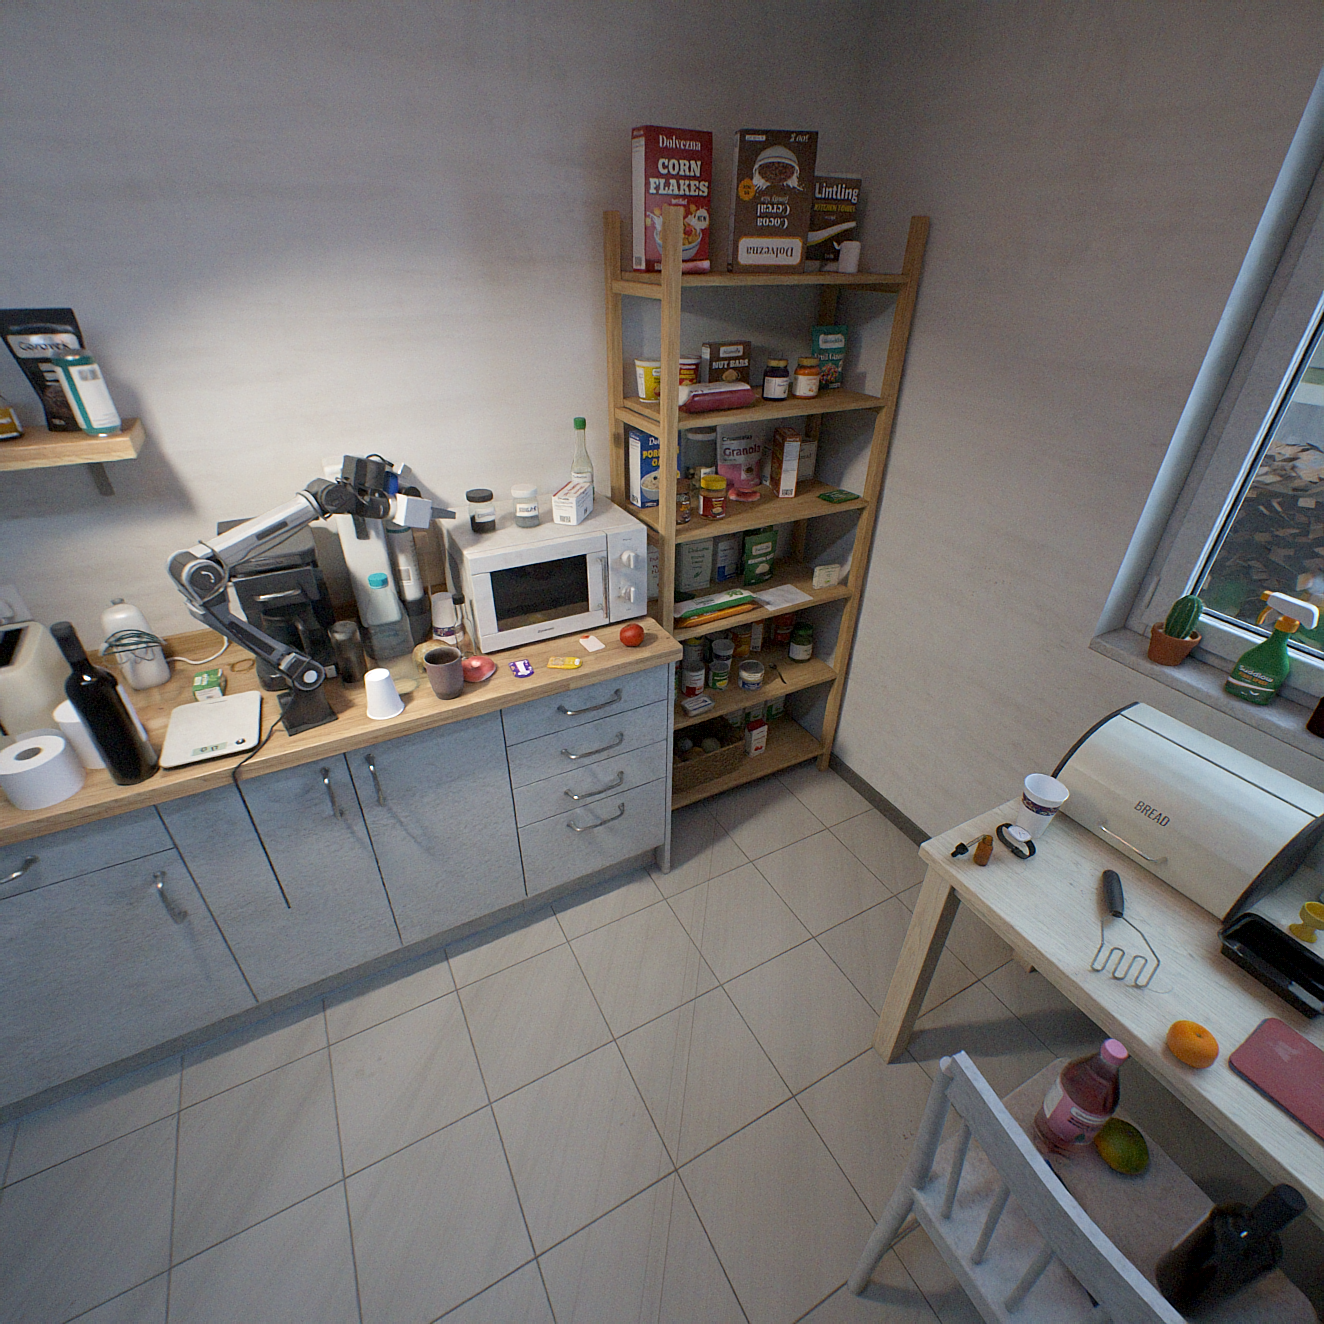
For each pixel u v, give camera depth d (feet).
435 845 5.644
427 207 4.970
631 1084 5.536
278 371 5.013
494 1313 4.347
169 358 4.684
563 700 5.558
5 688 4.136
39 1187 4.893
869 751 8.171
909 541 6.825
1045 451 5.370
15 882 4.193
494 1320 4.319
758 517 6.436
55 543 4.870
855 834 7.907
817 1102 5.437
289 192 4.571
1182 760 4.440
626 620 6.105
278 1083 5.511
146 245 4.365
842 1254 4.620
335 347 5.110
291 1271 4.512
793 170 5.282
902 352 6.184
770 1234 4.709
